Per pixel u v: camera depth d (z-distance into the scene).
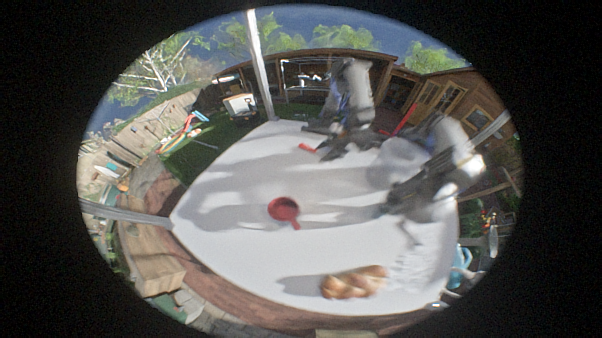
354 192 0.364
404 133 0.344
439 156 0.090
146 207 0.913
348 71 0.162
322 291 0.144
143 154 2.054
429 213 0.089
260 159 0.475
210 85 2.630
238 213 0.329
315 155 0.477
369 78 3.423
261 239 0.278
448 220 0.229
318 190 0.376
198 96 2.988
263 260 0.234
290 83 5.174
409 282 0.118
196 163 1.453
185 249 0.655
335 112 0.433
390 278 0.154
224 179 0.416
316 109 2.525
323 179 0.401
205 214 0.320
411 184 0.150
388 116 2.595
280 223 0.311
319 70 3.924
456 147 0.063
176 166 1.444
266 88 0.461
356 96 0.205
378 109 3.030
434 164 0.096
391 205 0.200
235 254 0.240
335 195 0.362
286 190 0.380
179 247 0.652
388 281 0.148
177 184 1.221
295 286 0.177
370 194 0.355
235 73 3.411
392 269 0.176
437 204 0.092
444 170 0.075
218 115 3.145
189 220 0.298
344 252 0.244
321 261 0.232
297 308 0.341
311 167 0.437
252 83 5.051
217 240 0.264
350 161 0.451
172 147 1.904
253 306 0.324
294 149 0.505
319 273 0.206
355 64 0.135
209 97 3.549
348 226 0.295
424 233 0.230
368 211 0.318
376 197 0.346
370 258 0.219
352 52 1.115
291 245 0.267
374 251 0.232
